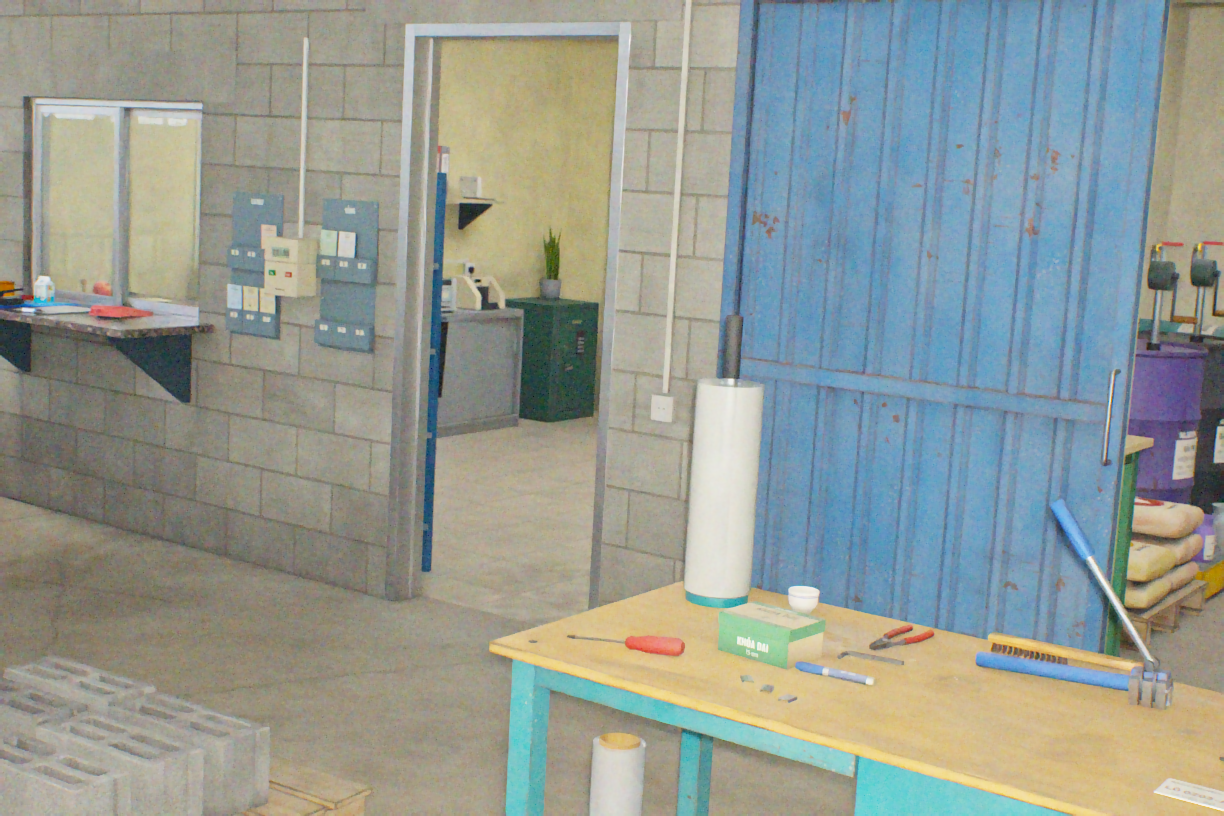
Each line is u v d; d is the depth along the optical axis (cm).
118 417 702.2
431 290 609.1
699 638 290.4
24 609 577.5
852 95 479.9
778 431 503.6
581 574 671.2
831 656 283.8
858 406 488.4
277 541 649.4
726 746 477.6
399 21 587.3
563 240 1130.7
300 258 614.6
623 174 535.6
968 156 461.2
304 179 622.1
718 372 513.3
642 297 535.3
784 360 500.2
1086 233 441.9
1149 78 427.0
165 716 388.7
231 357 656.2
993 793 228.5
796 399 500.7
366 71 599.3
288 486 642.9
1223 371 733.6
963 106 460.8
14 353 728.0
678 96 520.4
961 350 465.9
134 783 357.1
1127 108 433.8
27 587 606.0
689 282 523.9
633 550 546.2
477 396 1011.5
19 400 743.6
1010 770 232.5
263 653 541.9
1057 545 454.5
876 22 474.4
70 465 725.1
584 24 539.7
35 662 419.4
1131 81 432.6
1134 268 433.5
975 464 467.9
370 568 620.0
